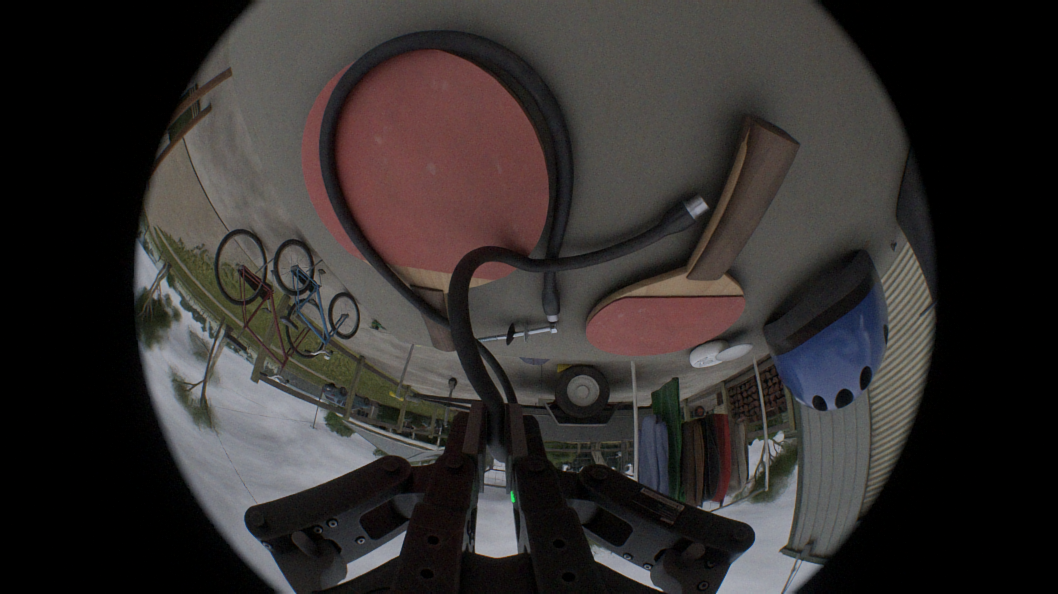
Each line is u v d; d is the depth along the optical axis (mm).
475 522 52
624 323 197
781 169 61
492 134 87
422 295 176
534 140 88
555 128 86
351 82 56
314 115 67
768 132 52
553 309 186
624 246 135
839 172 59
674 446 1271
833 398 89
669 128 84
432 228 127
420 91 70
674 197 113
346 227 117
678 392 1388
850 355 76
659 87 70
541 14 52
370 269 187
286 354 1546
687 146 89
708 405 6054
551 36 60
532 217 119
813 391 112
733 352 224
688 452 1209
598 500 50
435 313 182
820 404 113
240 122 416
